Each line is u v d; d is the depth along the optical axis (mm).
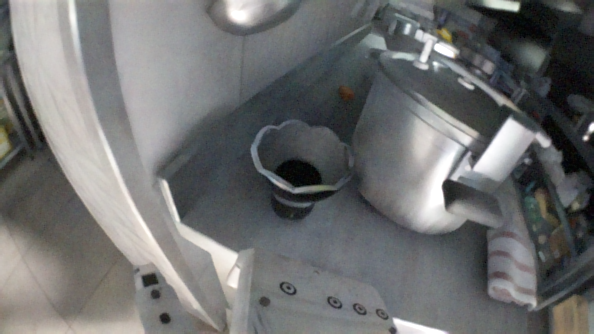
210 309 602
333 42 694
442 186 212
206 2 183
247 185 325
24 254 741
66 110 156
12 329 434
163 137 224
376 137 293
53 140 250
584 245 934
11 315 481
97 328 699
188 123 254
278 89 389
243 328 77
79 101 129
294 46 435
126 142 176
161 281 91
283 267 116
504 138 163
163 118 212
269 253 121
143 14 130
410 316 235
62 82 129
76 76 111
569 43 1174
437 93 222
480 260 300
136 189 209
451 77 269
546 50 2035
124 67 142
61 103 153
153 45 157
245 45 286
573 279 862
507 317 234
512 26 3110
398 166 275
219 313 722
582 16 1028
